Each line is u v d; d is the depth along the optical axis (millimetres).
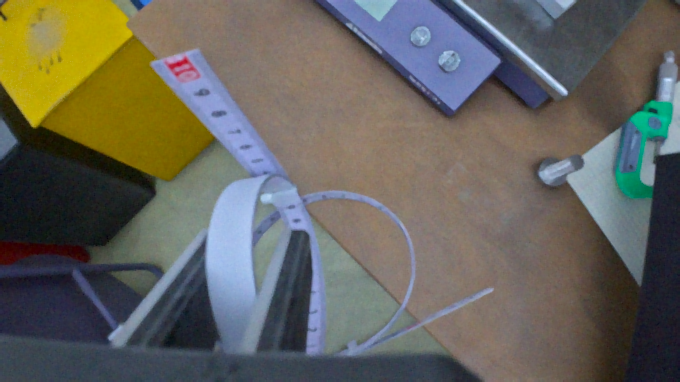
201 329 89
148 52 785
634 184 357
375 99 396
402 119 391
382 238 369
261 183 112
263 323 71
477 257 365
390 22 367
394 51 371
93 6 725
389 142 387
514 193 376
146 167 1115
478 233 369
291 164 384
